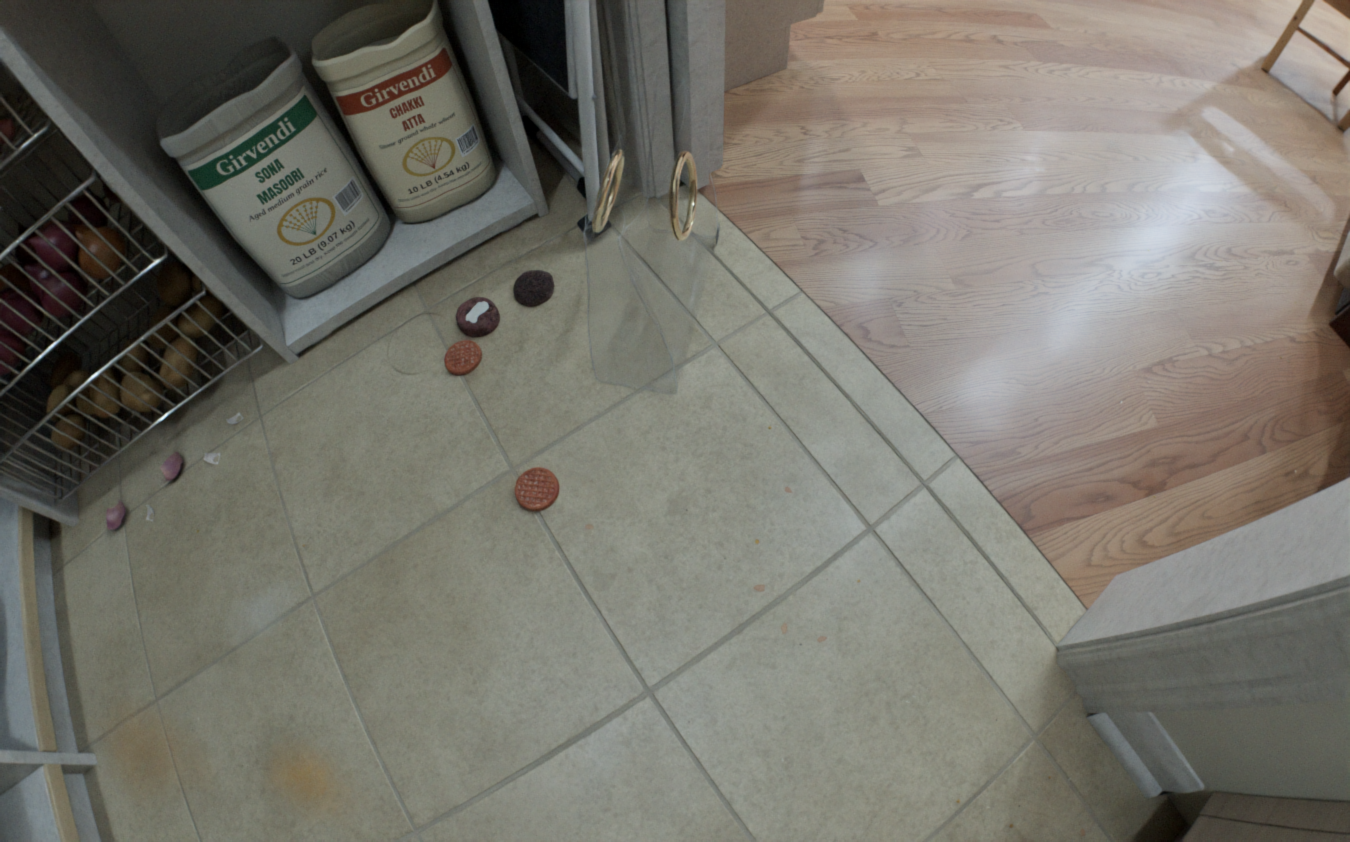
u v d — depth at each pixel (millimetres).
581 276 884
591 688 615
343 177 743
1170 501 672
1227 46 1361
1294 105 1211
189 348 741
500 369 813
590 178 800
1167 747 466
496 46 661
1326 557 271
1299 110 1199
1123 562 640
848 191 952
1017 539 667
